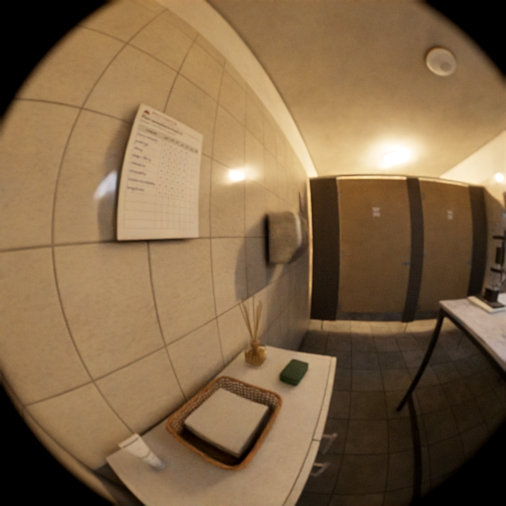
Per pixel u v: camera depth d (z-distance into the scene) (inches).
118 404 6.16
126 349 8.76
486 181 30.06
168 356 12.40
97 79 3.45
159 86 9.12
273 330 37.43
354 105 42.84
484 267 38.17
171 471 3.46
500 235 9.73
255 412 10.61
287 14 10.64
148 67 6.92
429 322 62.18
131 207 9.47
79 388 3.83
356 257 72.87
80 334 5.60
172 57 8.50
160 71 8.31
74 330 5.25
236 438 7.59
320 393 14.13
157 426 7.91
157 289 12.38
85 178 6.17
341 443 19.73
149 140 9.76
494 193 25.82
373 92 33.05
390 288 66.30
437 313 53.98
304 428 9.66
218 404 11.28
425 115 32.40
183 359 14.00
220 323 20.14
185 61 10.27
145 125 8.98
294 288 54.21
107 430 3.73
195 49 10.51
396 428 17.66
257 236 29.76
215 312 19.39
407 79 20.70
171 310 13.57
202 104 15.02
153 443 5.73
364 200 69.04
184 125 12.70
